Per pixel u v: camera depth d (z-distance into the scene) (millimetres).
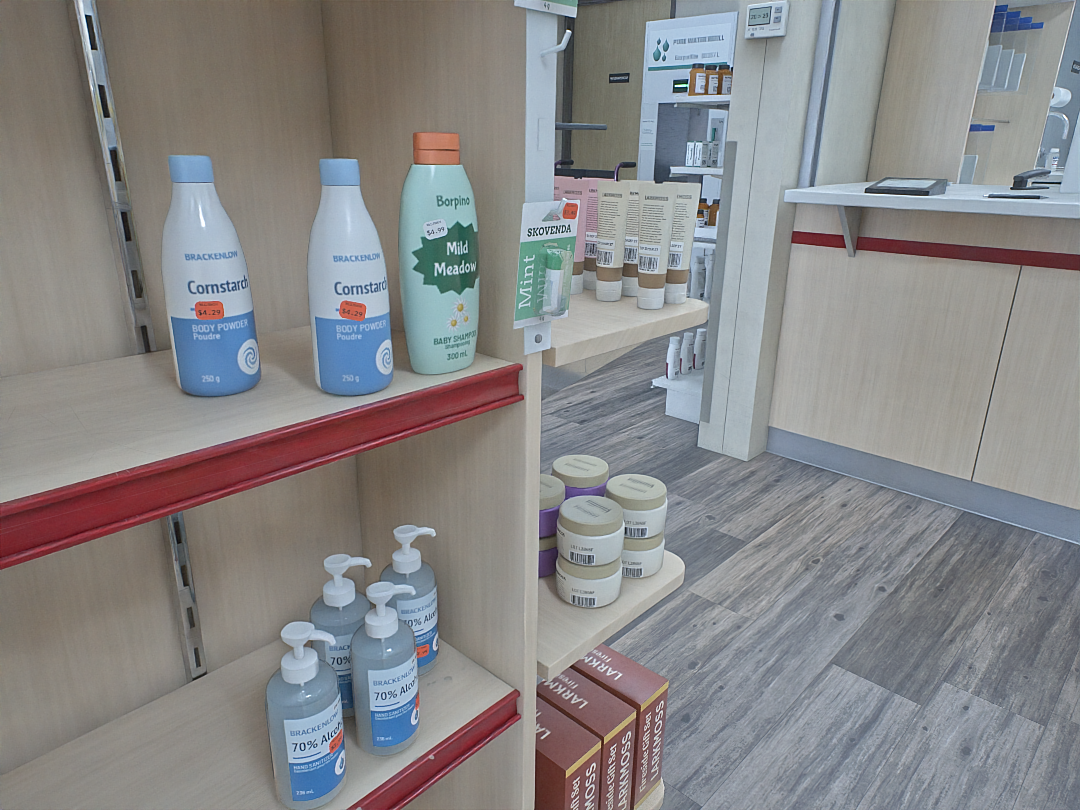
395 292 782
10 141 598
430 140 583
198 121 694
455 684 804
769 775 1317
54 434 501
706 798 1268
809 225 2402
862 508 2289
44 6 595
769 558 2001
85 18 615
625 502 951
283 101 747
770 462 2609
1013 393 2124
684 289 890
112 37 631
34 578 686
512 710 800
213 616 826
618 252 879
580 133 6478
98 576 726
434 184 588
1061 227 1963
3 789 675
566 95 6404
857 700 1498
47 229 629
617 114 6178
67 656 724
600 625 887
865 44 2725
